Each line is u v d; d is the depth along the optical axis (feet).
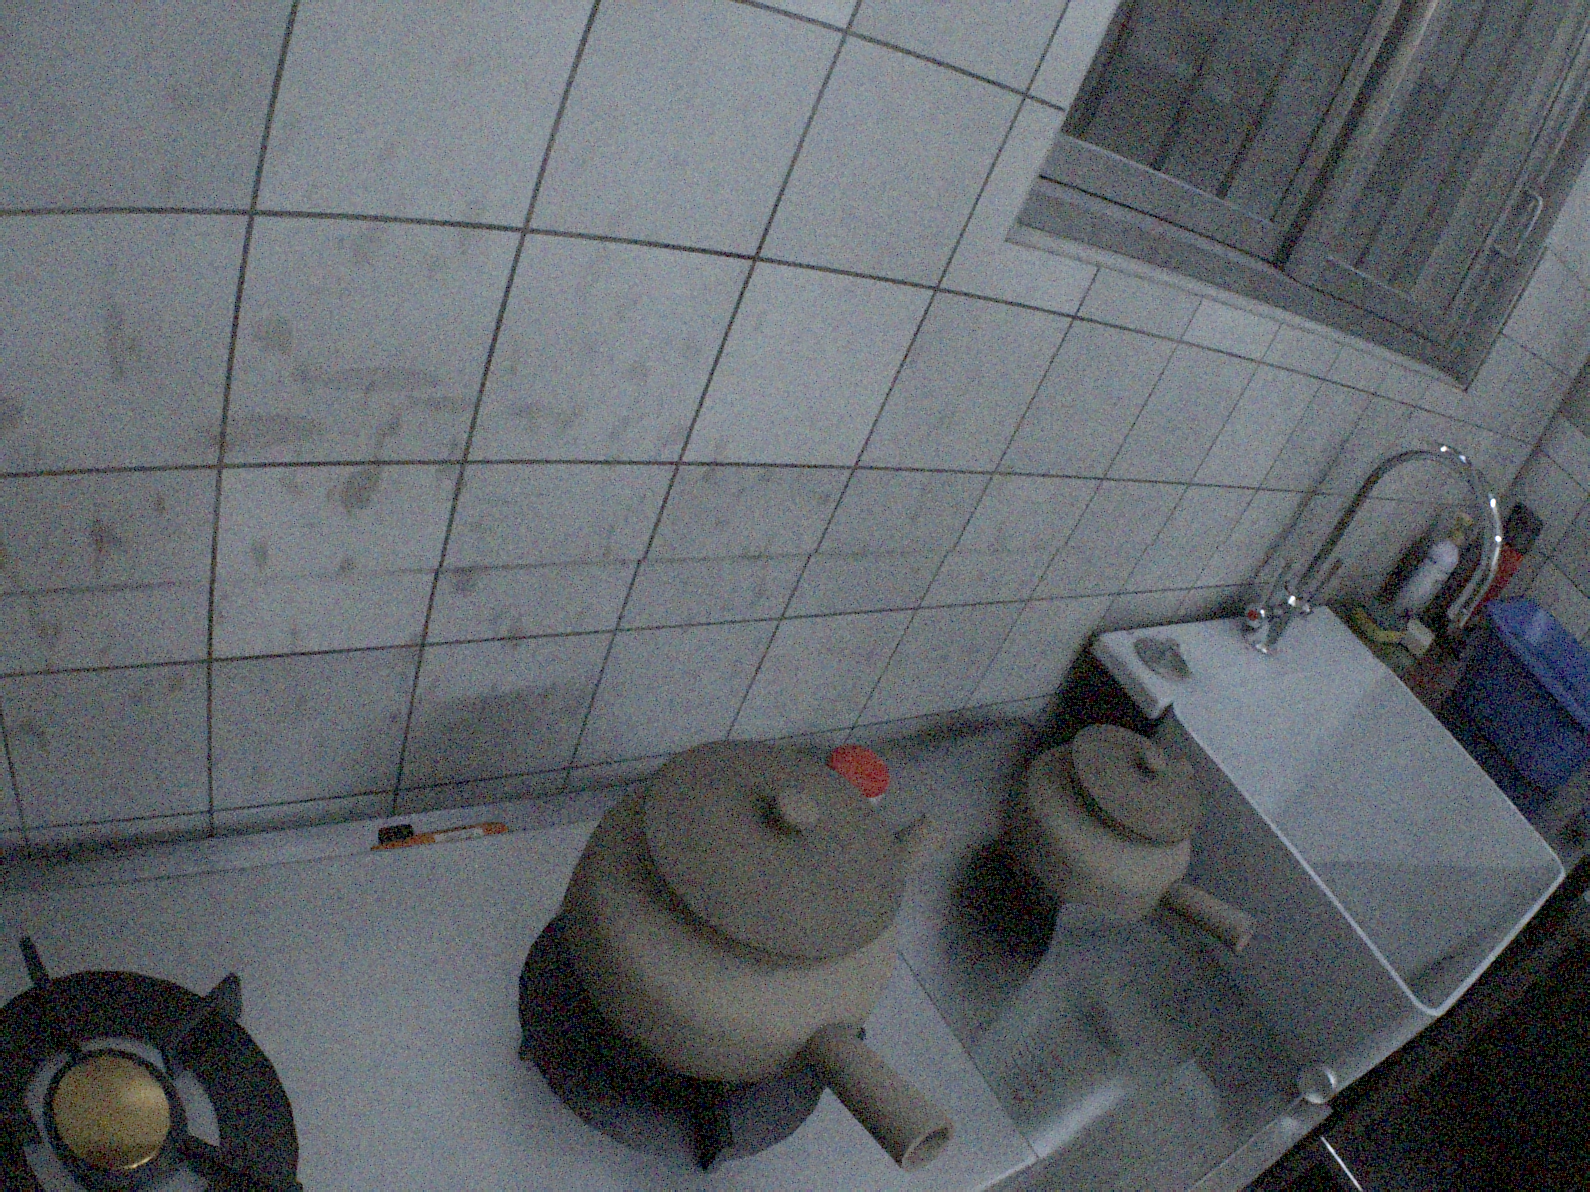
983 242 2.359
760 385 2.341
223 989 1.708
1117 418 3.068
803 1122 2.098
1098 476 3.219
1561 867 3.859
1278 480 3.858
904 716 3.629
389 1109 1.794
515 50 1.573
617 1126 1.936
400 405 1.931
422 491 2.088
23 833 2.084
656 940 1.743
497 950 2.167
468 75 1.564
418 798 2.714
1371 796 4.706
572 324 2.005
